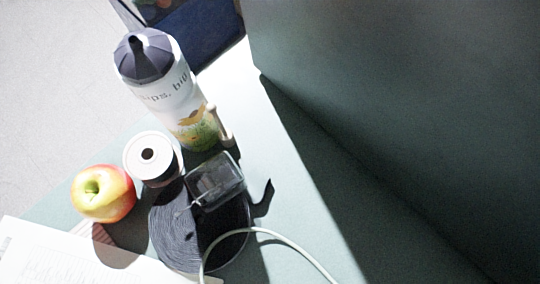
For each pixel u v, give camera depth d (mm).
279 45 422
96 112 1577
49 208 503
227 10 744
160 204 480
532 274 347
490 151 267
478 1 191
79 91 1619
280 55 440
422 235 462
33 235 490
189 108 407
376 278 448
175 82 356
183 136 461
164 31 659
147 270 462
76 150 1519
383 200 481
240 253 468
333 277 451
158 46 334
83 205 430
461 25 209
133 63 328
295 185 495
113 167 454
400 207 476
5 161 1520
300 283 451
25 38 1740
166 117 406
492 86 223
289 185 495
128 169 468
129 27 785
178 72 353
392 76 296
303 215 480
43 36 1738
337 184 492
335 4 286
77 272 466
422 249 457
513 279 385
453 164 318
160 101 369
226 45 820
